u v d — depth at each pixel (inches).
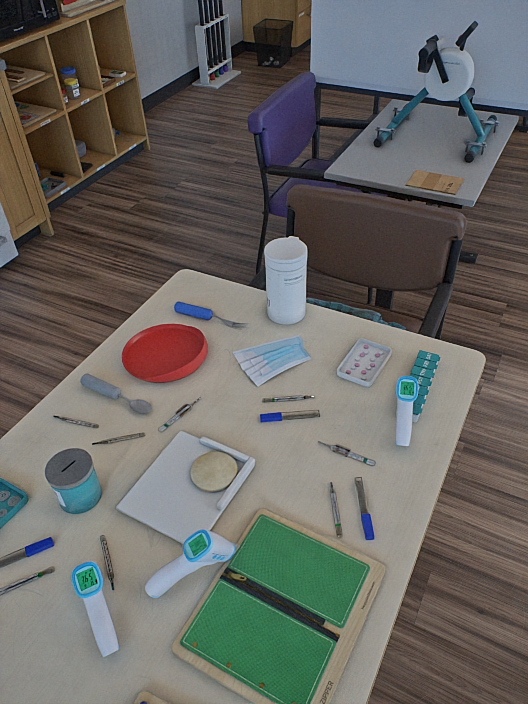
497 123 96.13
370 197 72.95
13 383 98.93
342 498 46.74
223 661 37.60
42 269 123.16
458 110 104.53
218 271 120.77
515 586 71.21
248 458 48.57
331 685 36.56
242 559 42.52
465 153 92.24
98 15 145.39
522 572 72.44
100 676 37.89
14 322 110.69
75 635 39.78
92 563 39.59
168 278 119.51
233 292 66.89
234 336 61.35
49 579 42.69
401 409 49.73
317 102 120.05
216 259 123.97
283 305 60.66
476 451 85.74
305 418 52.89
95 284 118.75
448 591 70.95
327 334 61.11
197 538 40.63
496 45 99.22
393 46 106.54
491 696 62.84
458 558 73.93
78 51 138.32
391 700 62.77
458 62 88.07
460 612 69.14
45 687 37.57
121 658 38.62
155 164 157.50
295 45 214.22
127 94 155.69
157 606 40.97
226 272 120.42
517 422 89.44
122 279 119.74
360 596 40.48
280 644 38.22
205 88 197.61
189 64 197.43
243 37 221.10
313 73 107.85
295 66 210.63
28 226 126.19
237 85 198.75
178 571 40.31
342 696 36.60
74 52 139.01
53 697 37.14
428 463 48.93
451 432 51.23
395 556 43.08
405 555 43.11
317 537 43.76
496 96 103.81
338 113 178.69
